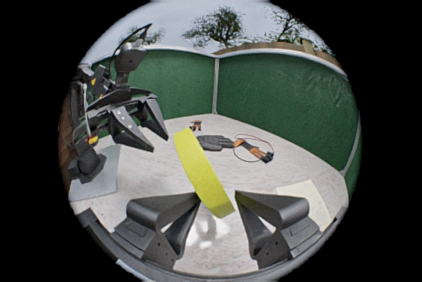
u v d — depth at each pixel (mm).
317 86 261
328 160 296
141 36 53
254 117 751
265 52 436
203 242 119
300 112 440
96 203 96
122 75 90
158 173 277
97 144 364
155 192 214
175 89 742
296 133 503
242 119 857
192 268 60
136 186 214
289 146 494
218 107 1044
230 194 232
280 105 545
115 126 93
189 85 805
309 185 211
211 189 68
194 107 941
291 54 290
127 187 200
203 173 70
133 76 464
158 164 315
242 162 355
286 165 333
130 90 116
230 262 74
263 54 467
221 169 319
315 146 386
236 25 2306
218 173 302
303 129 453
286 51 300
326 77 158
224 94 926
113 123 87
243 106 809
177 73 679
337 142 219
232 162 354
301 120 450
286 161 358
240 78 731
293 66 344
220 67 839
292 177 267
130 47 53
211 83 935
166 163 325
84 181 108
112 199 143
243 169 321
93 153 188
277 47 432
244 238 123
